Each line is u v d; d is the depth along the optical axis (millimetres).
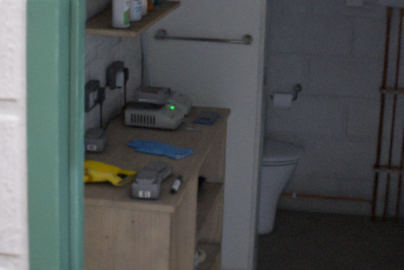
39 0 1244
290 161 5027
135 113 3572
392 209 5463
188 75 4293
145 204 2781
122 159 3191
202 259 3832
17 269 1333
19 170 1302
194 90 4302
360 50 5311
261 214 5127
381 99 5269
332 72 5359
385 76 5235
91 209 2815
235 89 4273
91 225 2825
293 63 5384
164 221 2787
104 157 3205
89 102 3330
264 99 4373
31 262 1321
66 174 1328
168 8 3681
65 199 1330
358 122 5393
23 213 1314
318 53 5350
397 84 5240
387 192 5366
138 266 2829
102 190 2877
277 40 5371
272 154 5033
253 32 4210
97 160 3169
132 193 2809
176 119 3582
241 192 4364
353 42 5308
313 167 5485
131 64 4119
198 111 3861
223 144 3943
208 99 4301
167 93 3624
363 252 4952
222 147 3946
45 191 1296
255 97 4267
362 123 5391
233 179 4358
